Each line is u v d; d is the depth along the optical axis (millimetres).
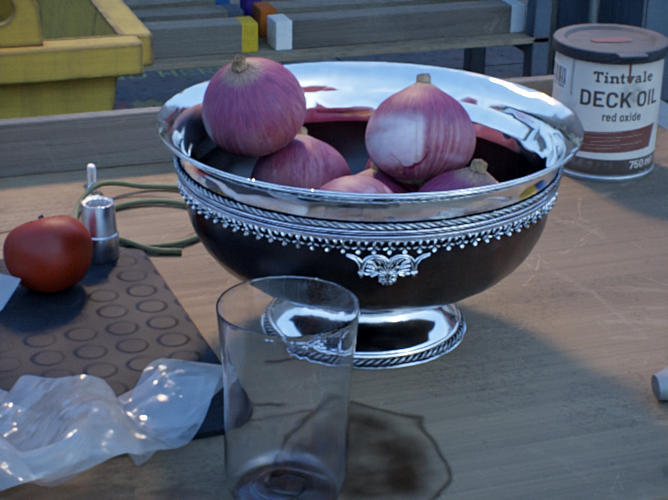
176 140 1009
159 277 1139
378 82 1151
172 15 3829
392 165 1012
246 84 1031
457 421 954
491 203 935
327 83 1148
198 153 1061
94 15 2362
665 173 1393
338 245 925
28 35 2123
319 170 1054
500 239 956
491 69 4624
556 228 1261
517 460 911
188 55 3744
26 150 1345
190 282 1144
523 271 1176
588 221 1277
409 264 931
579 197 1330
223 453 911
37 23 2121
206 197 963
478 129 1120
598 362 1034
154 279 1136
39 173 1357
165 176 1359
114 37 2186
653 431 947
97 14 2342
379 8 3934
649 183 1367
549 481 889
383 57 4727
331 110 1147
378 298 949
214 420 938
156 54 3717
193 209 985
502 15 3997
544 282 1157
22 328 1053
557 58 1367
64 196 1307
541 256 1205
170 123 1027
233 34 3759
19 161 1346
